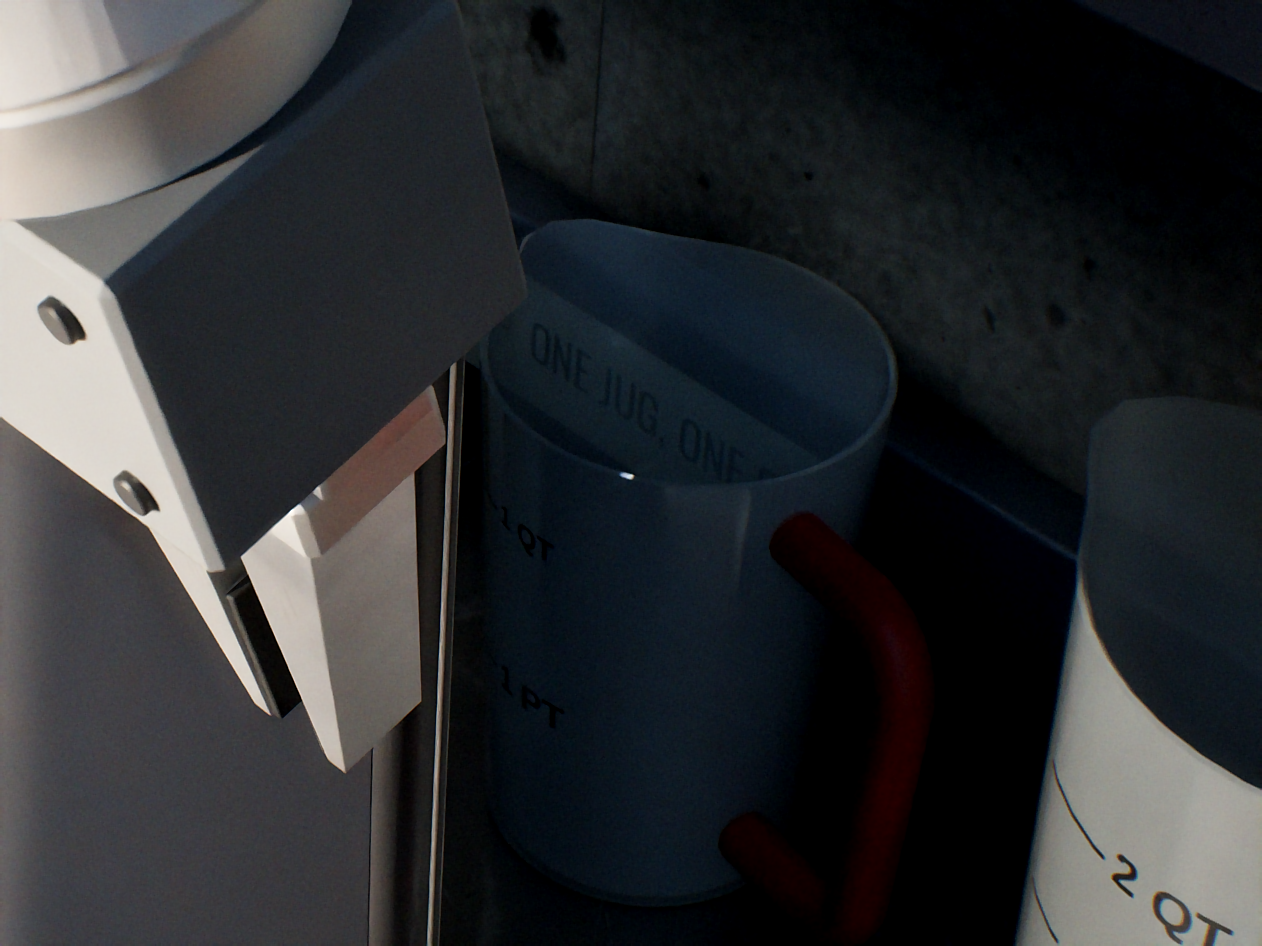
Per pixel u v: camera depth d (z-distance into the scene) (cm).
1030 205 78.2
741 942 80.1
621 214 92.6
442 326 34.5
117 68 28.1
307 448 33.8
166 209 30.6
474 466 97.5
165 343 31.1
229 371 32.1
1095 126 75.2
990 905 81.1
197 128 30.4
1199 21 40.5
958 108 78.9
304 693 41.5
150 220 30.6
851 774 85.4
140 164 30.4
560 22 91.1
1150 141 74.1
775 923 80.7
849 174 83.4
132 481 33.4
